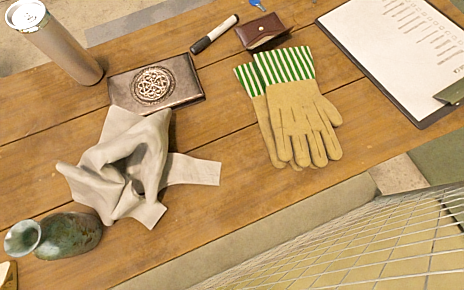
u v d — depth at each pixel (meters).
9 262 0.396
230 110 0.473
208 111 0.475
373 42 0.499
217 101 0.481
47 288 0.389
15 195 0.442
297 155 0.414
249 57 0.511
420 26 0.505
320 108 0.436
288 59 0.473
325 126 0.424
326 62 0.496
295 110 0.437
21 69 1.557
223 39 0.530
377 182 1.210
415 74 0.470
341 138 0.442
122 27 1.618
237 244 0.949
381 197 0.920
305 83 0.455
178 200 0.422
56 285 0.389
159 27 0.551
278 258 1.124
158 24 0.554
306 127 0.425
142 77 0.481
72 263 0.398
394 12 0.520
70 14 1.688
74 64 0.445
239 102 0.478
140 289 0.917
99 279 0.388
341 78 0.482
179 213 0.415
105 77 0.515
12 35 1.650
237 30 0.528
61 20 1.674
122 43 0.542
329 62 0.496
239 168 0.434
